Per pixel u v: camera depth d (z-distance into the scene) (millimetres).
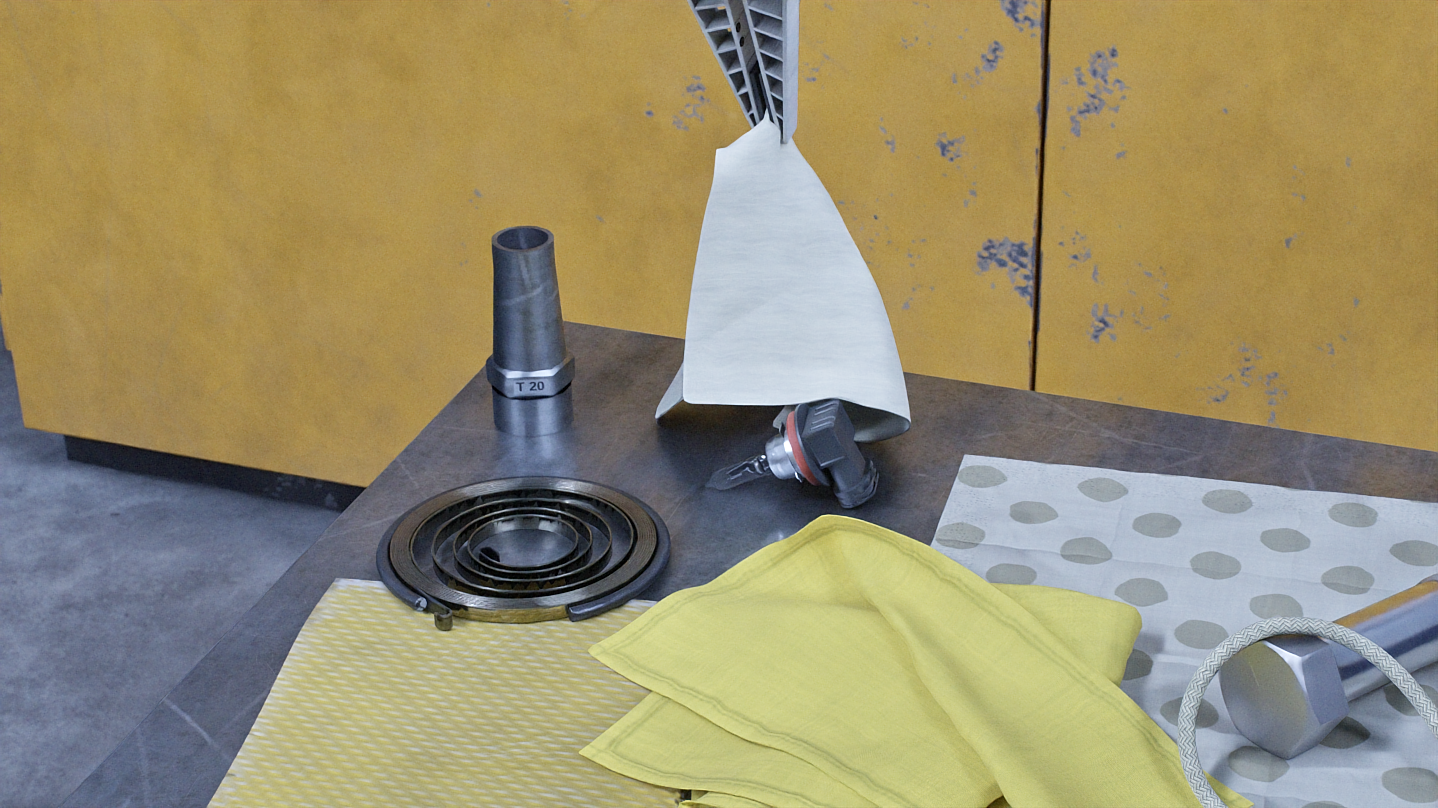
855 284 991
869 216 2243
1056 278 2208
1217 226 2135
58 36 2458
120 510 2675
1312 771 830
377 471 2561
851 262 990
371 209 2422
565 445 1028
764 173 963
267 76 2396
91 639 2466
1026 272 2215
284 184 2444
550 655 895
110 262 2560
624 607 920
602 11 2244
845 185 2238
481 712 866
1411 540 949
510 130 2331
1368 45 2024
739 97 960
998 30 2125
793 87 954
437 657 895
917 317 2272
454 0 2291
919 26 2148
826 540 930
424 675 886
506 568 936
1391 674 827
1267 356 2172
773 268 980
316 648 902
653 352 1096
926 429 1033
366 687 880
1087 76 2116
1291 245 2120
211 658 902
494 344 1026
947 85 2163
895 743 830
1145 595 921
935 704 850
